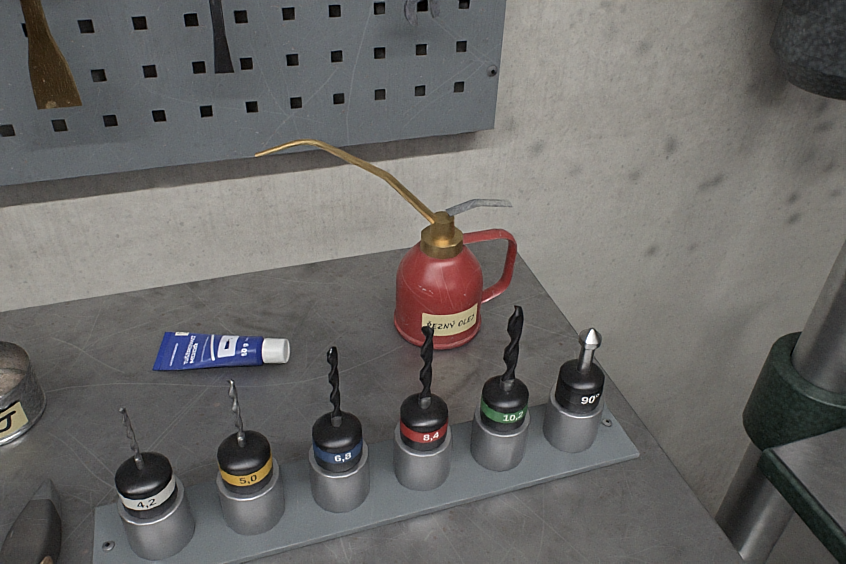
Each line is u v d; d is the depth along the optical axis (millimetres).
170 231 692
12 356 583
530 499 526
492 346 657
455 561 484
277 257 749
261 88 605
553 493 531
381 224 766
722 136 848
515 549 493
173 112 593
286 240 740
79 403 584
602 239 886
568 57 718
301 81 612
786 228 987
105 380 606
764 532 915
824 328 738
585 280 920
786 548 1494
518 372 631
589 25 704
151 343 644
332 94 628
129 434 424
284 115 625
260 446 461
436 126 680
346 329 669
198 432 565
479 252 777
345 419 481
